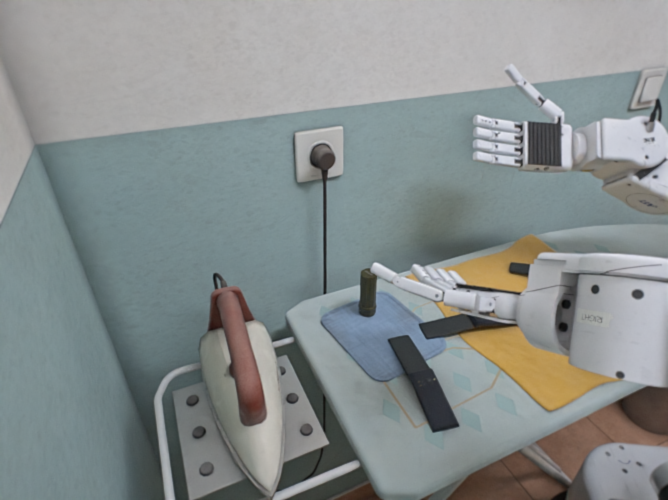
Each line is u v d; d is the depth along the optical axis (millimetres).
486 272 845
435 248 926
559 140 702
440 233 910
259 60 595
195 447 548
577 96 880
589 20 799
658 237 953
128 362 745
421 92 726
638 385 618
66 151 552
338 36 624
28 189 458
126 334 717
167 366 784
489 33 725
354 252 836
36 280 412
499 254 898
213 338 623
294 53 610
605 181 747
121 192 604
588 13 790
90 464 439
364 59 657
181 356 786
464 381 617
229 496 1053
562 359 651
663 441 1496
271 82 616
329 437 1107
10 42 479
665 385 315
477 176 873
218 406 557
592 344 338
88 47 510
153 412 823
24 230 412
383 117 718
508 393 599
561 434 1521
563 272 382
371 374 625
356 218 798
